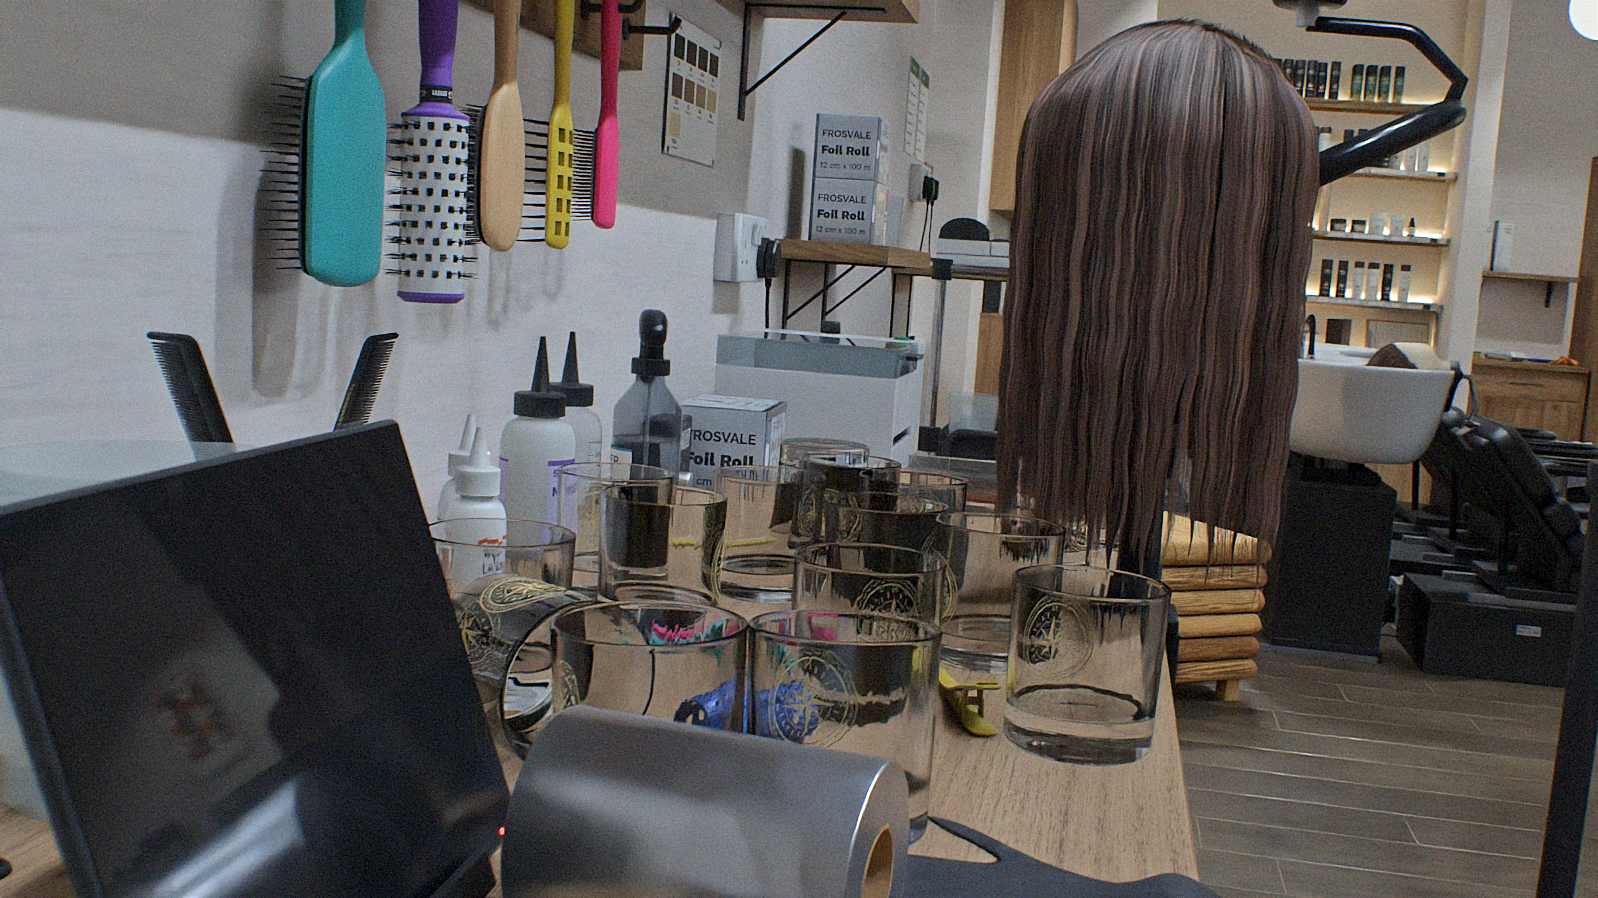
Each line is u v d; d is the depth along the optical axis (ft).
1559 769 7.261
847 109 8.797
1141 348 3.290
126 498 1.334
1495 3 23.772
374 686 1.683
